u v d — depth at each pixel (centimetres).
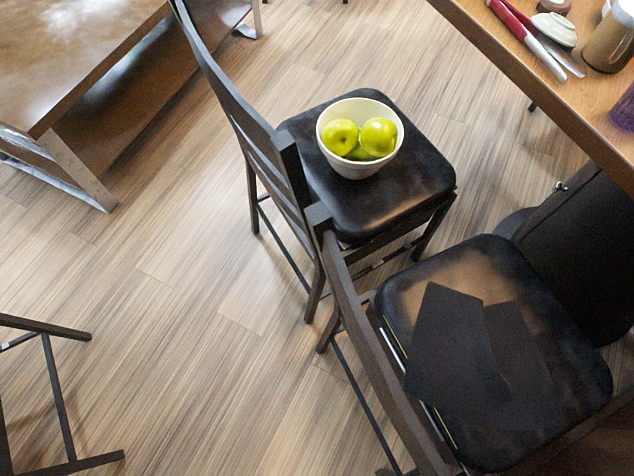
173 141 149.7
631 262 78.3
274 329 116.3
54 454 101.7
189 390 108.8
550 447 97.3
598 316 99.8
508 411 63.1
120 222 133.7
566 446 93.0
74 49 108.6
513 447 60.8
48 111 97.8
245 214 134.4
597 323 104.9
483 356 65.5
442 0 71.6
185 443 102.7
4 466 75.5
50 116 98.8
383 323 72.7
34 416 106.0
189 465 100.4
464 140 147.9
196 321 117.7
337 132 72.5
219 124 153.2
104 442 103.0
